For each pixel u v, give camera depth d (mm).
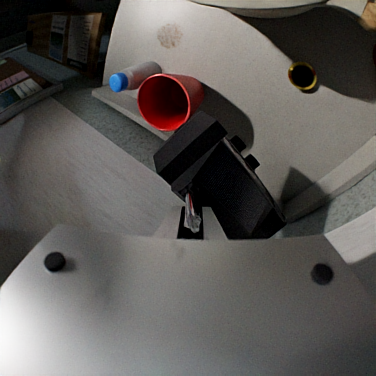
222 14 171
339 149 233
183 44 240
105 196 264
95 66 392
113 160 305
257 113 281
